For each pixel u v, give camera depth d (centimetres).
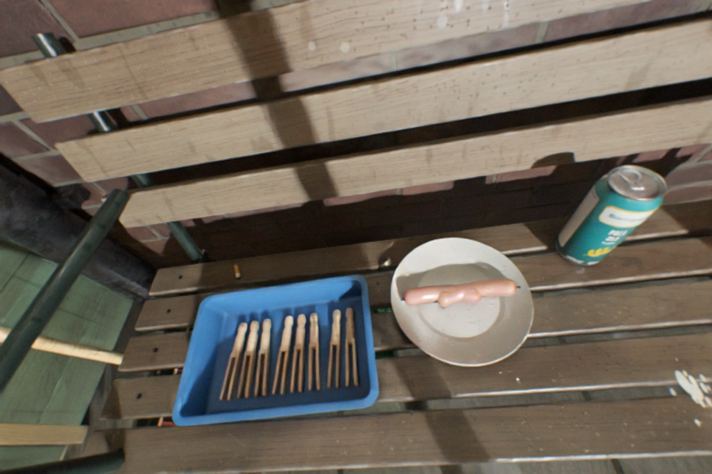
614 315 39.2
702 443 30.8
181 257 89.0
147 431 40.7
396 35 33.0
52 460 74.8
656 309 38.7
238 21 32.3
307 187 45.9
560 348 38.0
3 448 66.1
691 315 37.7
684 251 42.4
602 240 37.6
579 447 32.2
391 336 42.5
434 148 41.7
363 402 33.0
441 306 43.2
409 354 81.1
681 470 59.7
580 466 62.6
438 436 34.9
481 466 65.2
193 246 58.6
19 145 54.7
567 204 75.4
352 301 46.4
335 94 37.1
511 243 47.8
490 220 79.7
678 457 60.9
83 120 51.1
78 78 36.0
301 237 83.2
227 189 46.2
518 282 42.2
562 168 65.0
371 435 36.1
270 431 38.2
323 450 36.0
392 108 38.2
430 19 32.1
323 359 42.0
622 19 41.8
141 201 47.8
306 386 40.3
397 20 32.1
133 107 49.8
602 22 42.0
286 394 40.1
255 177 44.8
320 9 31.5
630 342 37.1
